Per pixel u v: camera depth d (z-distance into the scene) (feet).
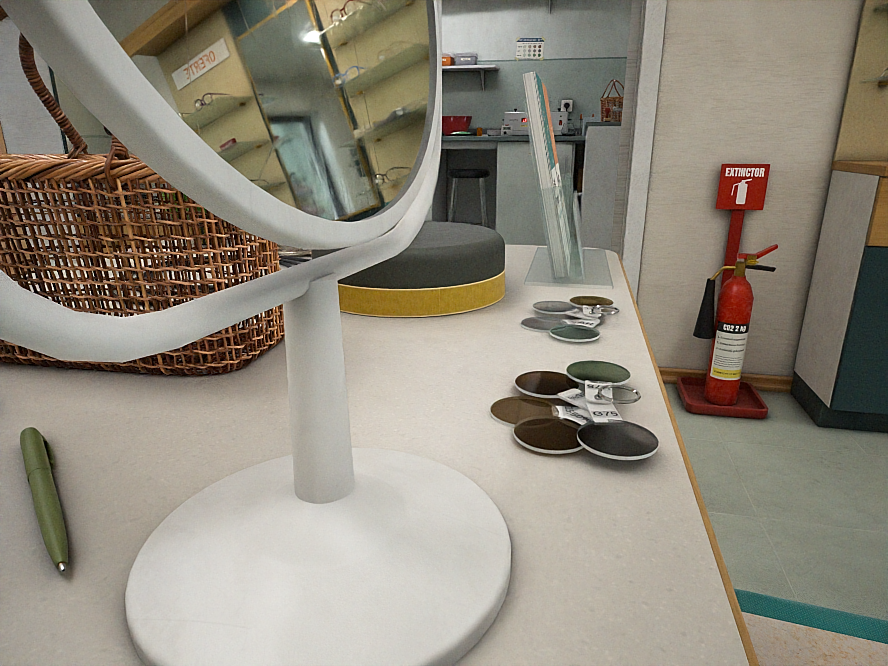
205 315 0.483
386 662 0.567
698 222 6.878
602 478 0.927
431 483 0.834
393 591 0.633
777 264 6.842
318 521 0.682
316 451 0.675
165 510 0.848
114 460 0.979
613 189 10.825
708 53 6.345
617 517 0.832
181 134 0.384
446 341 1.550
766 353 7.170
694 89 6.475
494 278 1.877
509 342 1.542
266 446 1.024
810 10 6.047
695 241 6.948
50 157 1.525
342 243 0.563
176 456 0.992
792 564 4.308
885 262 5.545
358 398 1.212
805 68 6.207
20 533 0.799
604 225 11.050
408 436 1.058
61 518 0.793
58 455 0.995
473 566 0.685
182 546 0.711
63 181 1.140
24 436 0.996
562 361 1.411
